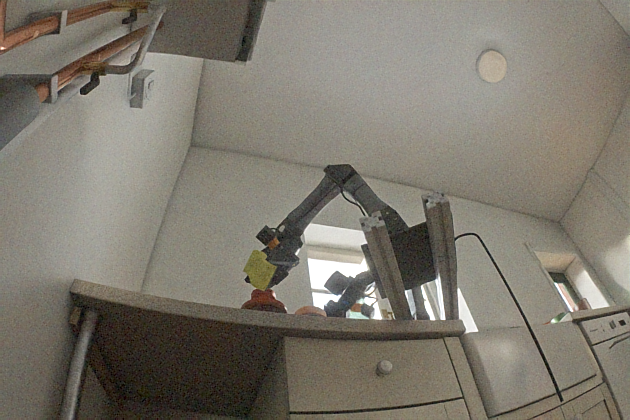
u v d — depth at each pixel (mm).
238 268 1554
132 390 846
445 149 2519
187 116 1868
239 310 661
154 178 1303
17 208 342
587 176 2819
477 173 2689
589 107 2327
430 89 2205
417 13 1863
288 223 1058
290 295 1514
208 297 1376
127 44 459
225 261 1564
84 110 519
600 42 1906
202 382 804
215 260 1550
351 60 2047
